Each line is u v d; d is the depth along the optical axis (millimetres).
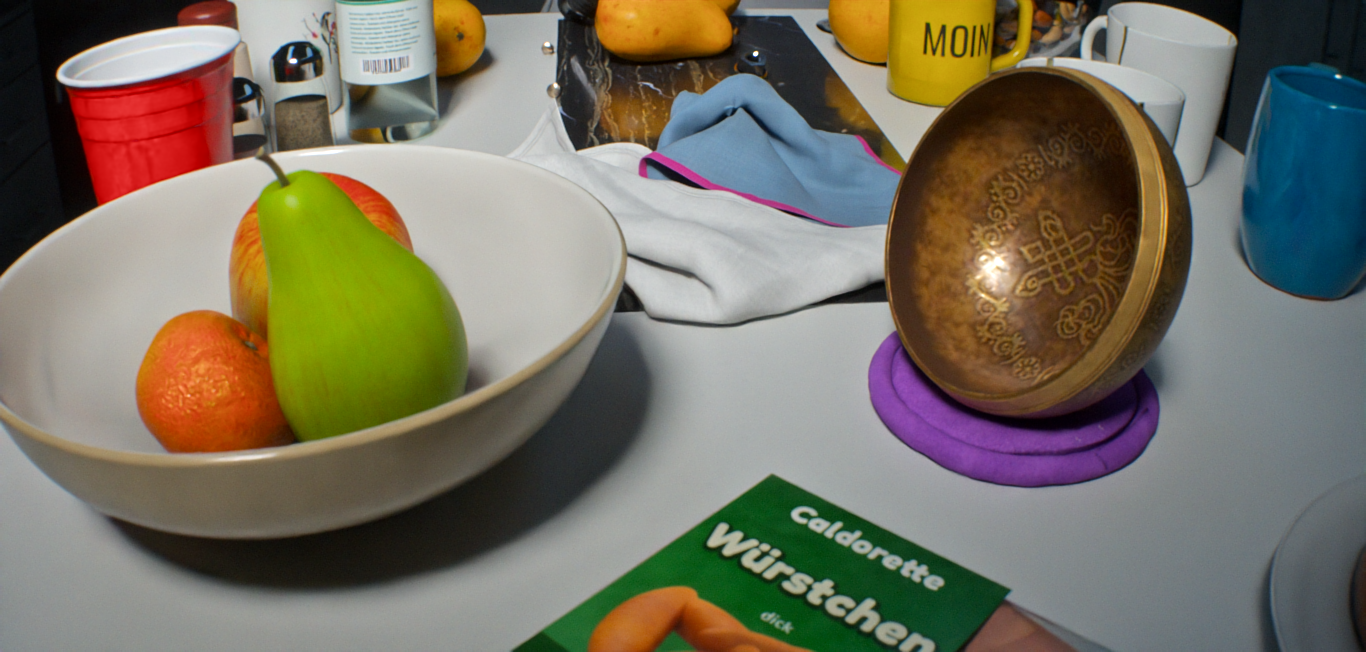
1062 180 465
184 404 353
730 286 508
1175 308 384
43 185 2229
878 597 310
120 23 2474
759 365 487
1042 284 472
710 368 484
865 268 538
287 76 621
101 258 426
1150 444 433
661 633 298
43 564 354
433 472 314
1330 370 483
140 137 472
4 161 2030
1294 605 320
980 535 385
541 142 626
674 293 515
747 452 430
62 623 329
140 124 469
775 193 602
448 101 813
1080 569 368
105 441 367
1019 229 479
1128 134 376
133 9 2407
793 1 1326
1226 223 638
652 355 494
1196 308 538
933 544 382
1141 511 395
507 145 727
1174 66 639
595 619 302
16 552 358
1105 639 337
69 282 409
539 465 421
